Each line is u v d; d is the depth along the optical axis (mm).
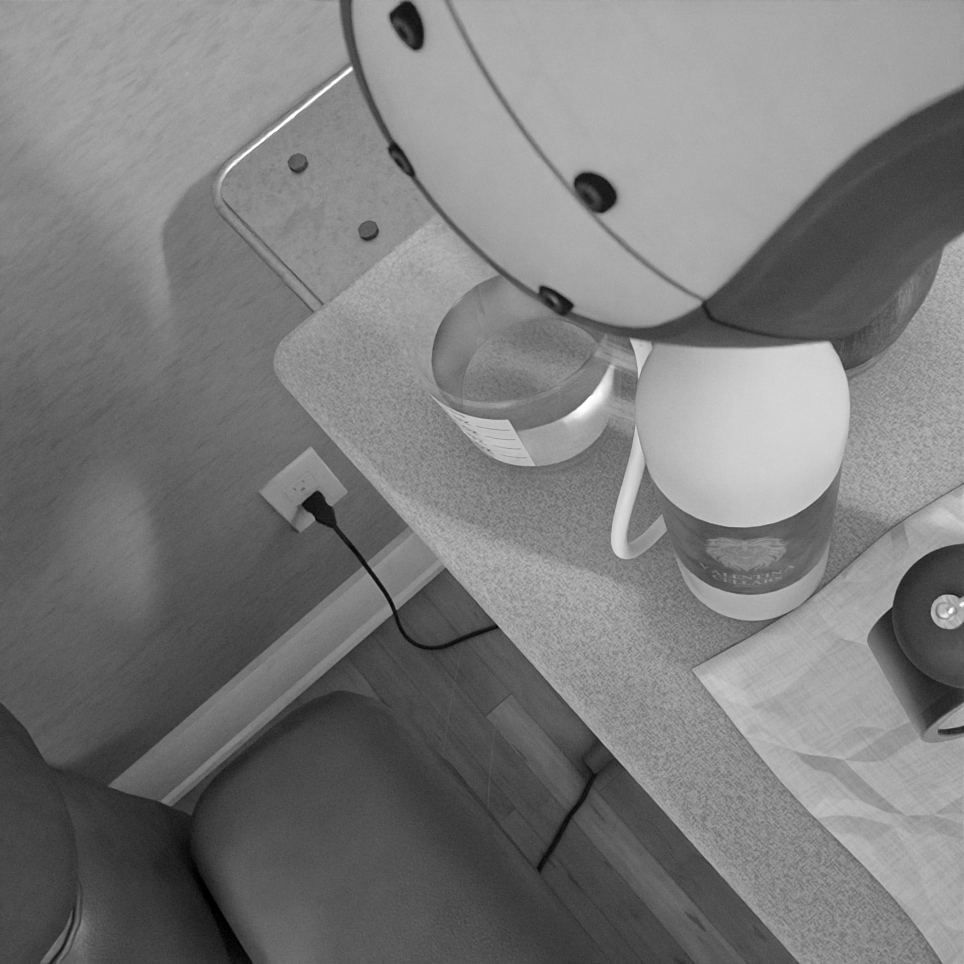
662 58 121
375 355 702
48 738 1315
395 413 682
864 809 538
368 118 816
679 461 437
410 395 685
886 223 124
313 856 864
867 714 554
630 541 618
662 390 430
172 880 912
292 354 716
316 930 842
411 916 829
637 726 578
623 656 594
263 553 1344
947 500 587
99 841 847
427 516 651
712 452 425
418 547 1536
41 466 1024
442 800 884
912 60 106
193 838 916
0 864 644
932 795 534
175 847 971
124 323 975
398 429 677
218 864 891
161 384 1052
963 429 601
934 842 526
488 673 1532
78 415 1012
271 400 1167
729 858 544
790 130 120
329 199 795
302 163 808
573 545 624
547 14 127
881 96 111
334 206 792
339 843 864
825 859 535
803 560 518
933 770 538
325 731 912
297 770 900
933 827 528
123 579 1208
